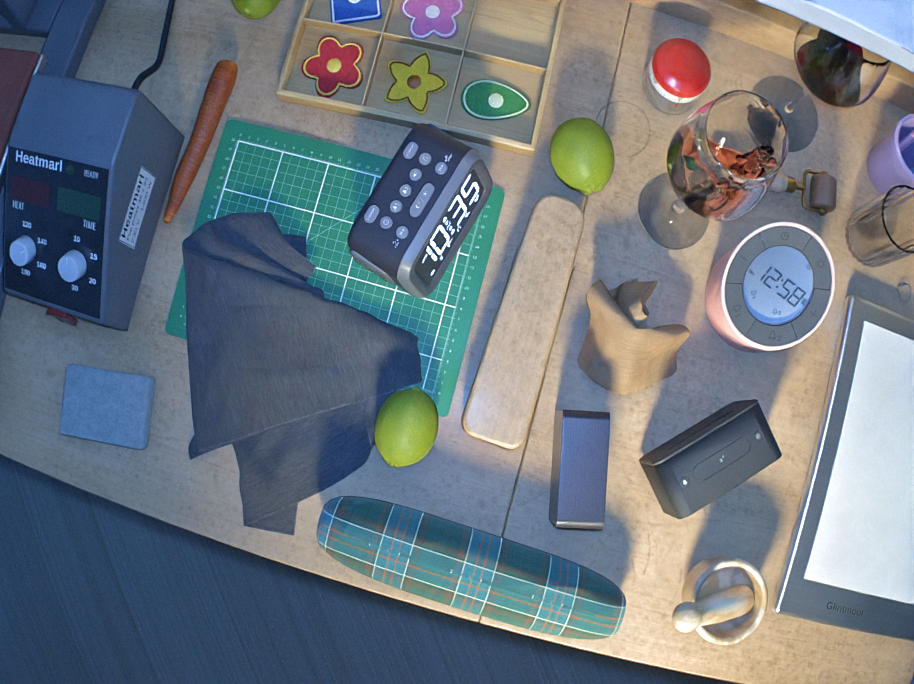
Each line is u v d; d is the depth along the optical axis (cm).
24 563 163.5
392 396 76.0
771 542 79.5
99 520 164.4
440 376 80.4
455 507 79.8
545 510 79.8
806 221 81.9
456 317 80.8
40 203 69.3
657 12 83.6
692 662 78.6
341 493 79.9
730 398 80.6
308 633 162.9
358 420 80.2
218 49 83.3
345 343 79.8
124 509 164.6
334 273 81.1
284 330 80.2
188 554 164.0
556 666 162.4
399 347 78.9
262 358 79.7
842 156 82.5
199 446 78.8
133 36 83.5
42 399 80.5
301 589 163.6
